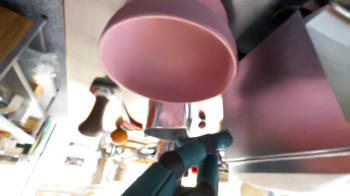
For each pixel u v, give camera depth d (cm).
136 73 18.9
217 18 10.6
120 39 15.4
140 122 46.9
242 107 14.6
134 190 8.1
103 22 16.9
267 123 11.6
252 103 13.6
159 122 21.1
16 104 142.0
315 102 8.9
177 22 14.8
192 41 16.6
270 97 12.0
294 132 9.6
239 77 16.3
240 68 16.6
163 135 27.3
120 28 14.3
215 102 30.1
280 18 13.9
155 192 8.0
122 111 38.2
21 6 111.5
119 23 10.0
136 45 17.3
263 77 13.2
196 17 9.4
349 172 7.1
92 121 26.1
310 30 10.8
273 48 13.0
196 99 18.6
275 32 13.2
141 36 16.5
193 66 19.2
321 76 9.0
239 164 13.5
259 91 13.2
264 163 11.2
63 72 183.8
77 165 660.1
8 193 620.7
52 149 734.5
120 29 14.4
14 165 322.0
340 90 8.6
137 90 18.7
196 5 10.1
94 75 26.5
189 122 22.8
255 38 16.4
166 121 21.0
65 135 560.1
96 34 18.5
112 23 10.2
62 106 289.7
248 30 15.7
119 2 14.7
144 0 10.1
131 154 228.9
